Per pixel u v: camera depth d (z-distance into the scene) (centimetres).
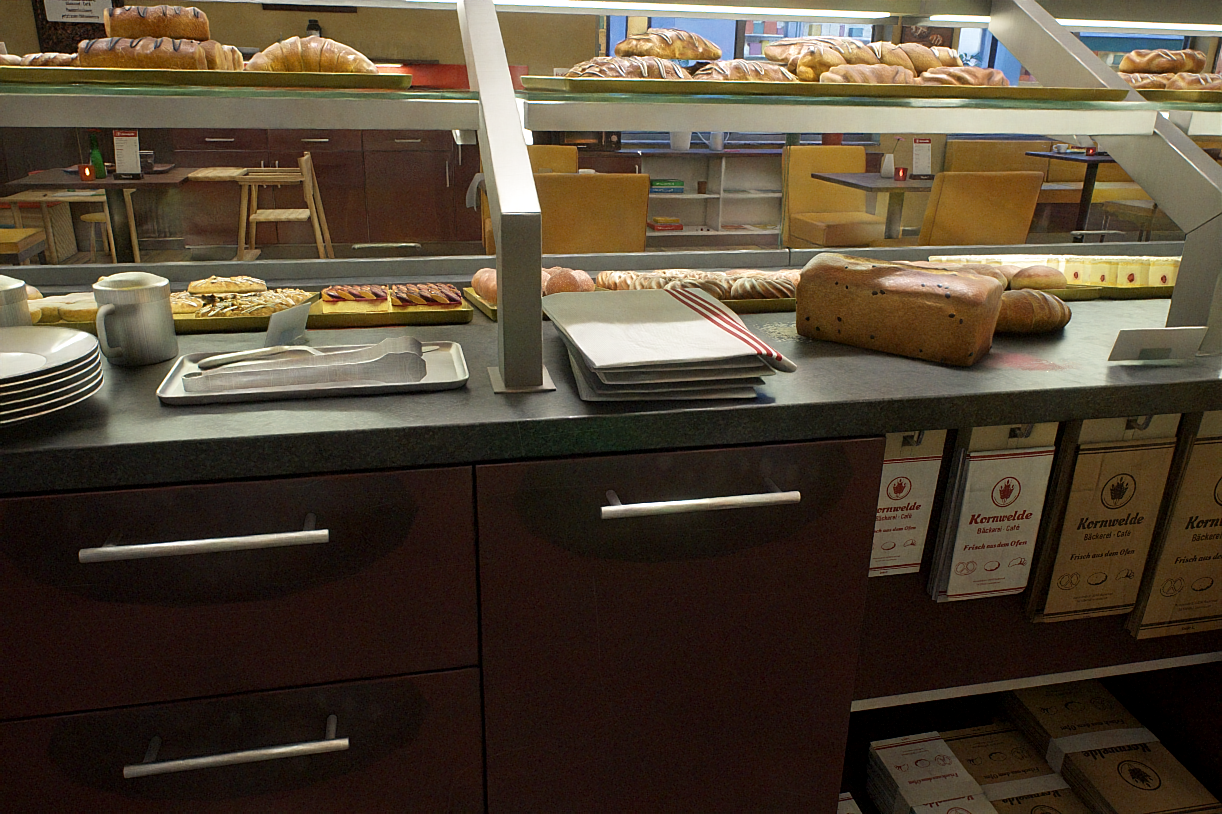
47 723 85.4
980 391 96.1
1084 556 120.3
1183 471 120.4
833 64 116.8
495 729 96.7
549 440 86.8
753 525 95.0
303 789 94.0
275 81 92.3
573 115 99.3
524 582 91.4
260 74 91.6
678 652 98.5
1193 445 118.7
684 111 101.8
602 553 92.2
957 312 102.4
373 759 94.6
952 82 110.3
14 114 88.0
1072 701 157.3
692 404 90.5
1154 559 125.7
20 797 87.4
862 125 106.9
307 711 91.0
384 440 83.2
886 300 107.0
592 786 102.2
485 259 185.4
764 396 93.2
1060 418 99.1
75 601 82.0
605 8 139.9
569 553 91.4
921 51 119.1
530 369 93.4
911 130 108.4
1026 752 152.1
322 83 93.3
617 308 108.1
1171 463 122.3
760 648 100.7
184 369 96.6
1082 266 169.0
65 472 78.0
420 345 98.4
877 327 108.7
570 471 88.3
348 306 141.3
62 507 78.9
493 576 90.4
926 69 119.2
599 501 90.1
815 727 106.5
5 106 87.6
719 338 96.1
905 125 108.0
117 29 108.3
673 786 104.8
